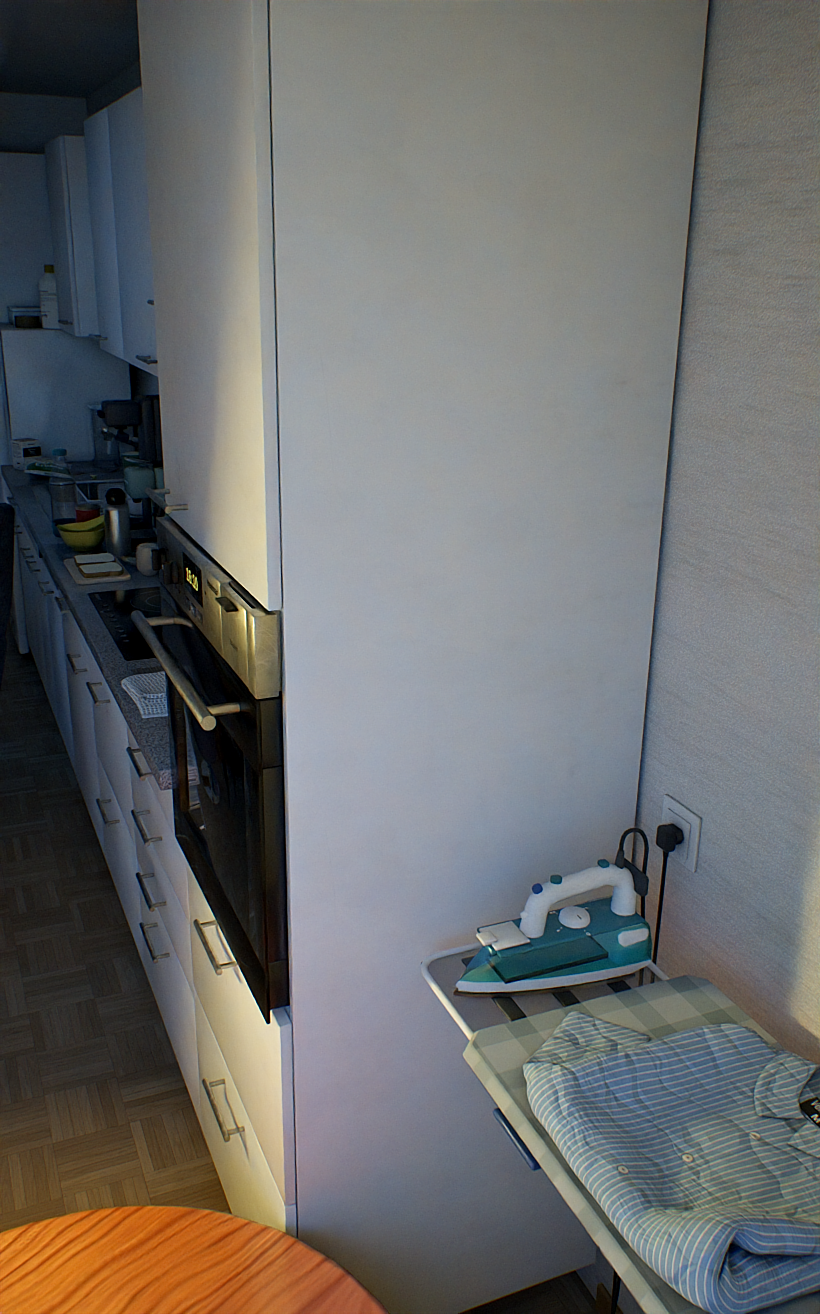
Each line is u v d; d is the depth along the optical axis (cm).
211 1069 215.8
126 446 509.7
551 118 135.7
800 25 127.6
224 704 152.5
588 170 139.7
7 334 476.1
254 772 149.6
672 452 158.4
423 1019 171.5
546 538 153.7
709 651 156.1
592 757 168.8
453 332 139.2
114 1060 269.4
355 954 162.6
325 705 148.1
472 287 138.4
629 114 139.5
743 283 141.1
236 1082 195.0
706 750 159.3
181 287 162.6
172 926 238.0
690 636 159.6
